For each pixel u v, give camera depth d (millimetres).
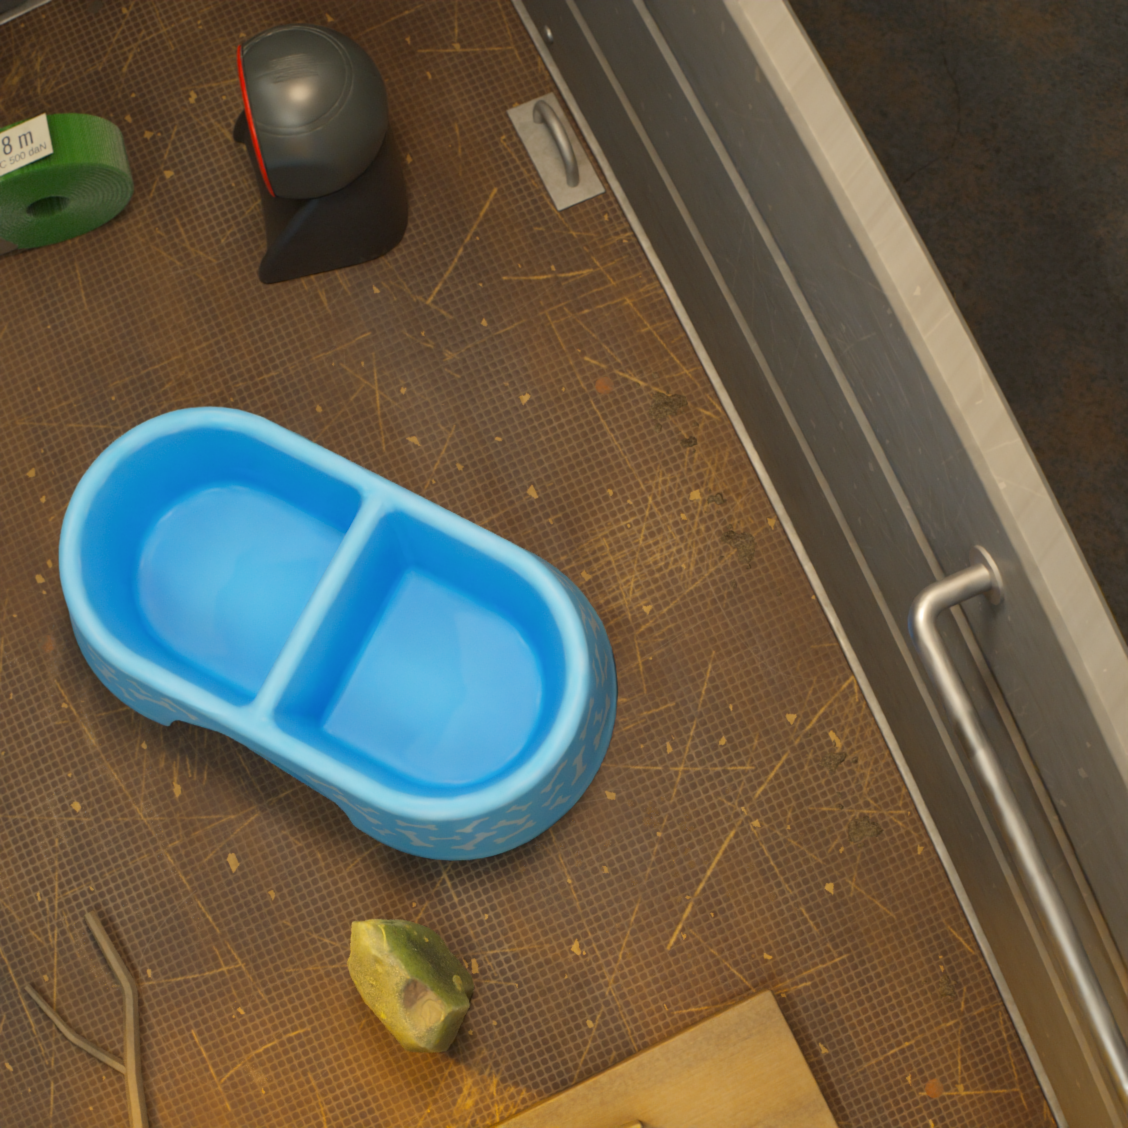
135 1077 919
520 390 936
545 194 939
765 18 615
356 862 930
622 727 930
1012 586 634
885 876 927
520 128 938
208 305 939
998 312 1488
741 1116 902
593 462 934
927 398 627
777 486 922
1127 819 624
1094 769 636
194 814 932
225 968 929
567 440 935
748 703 930
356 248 918
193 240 940
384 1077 927
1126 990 717
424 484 935
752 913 927
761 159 675
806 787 929
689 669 931
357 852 930
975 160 1492
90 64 944
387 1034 927
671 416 935
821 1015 925
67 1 946
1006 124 1493
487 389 936
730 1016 904
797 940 927
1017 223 1490
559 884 929
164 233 941
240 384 938
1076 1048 835
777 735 929
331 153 817
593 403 935
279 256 907
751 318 810
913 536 726
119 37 944
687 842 928
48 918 931
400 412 936
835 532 849
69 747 933
